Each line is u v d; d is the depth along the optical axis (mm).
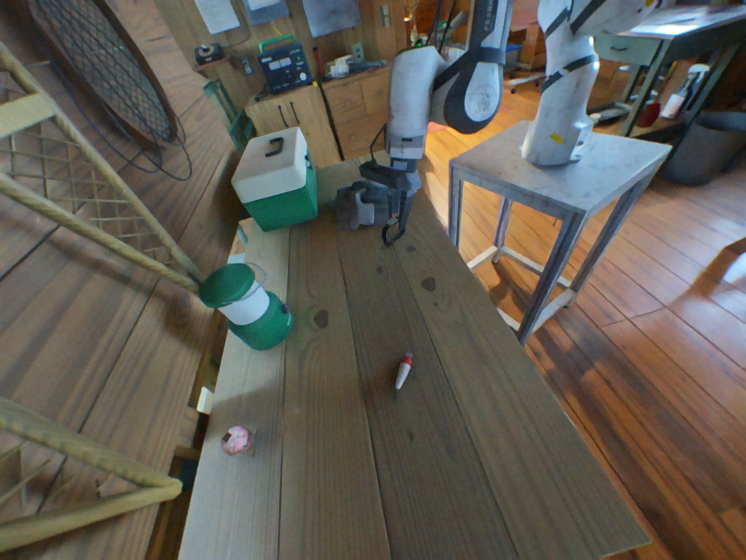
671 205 1569
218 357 795
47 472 260
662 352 1065
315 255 724
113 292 375
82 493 281
